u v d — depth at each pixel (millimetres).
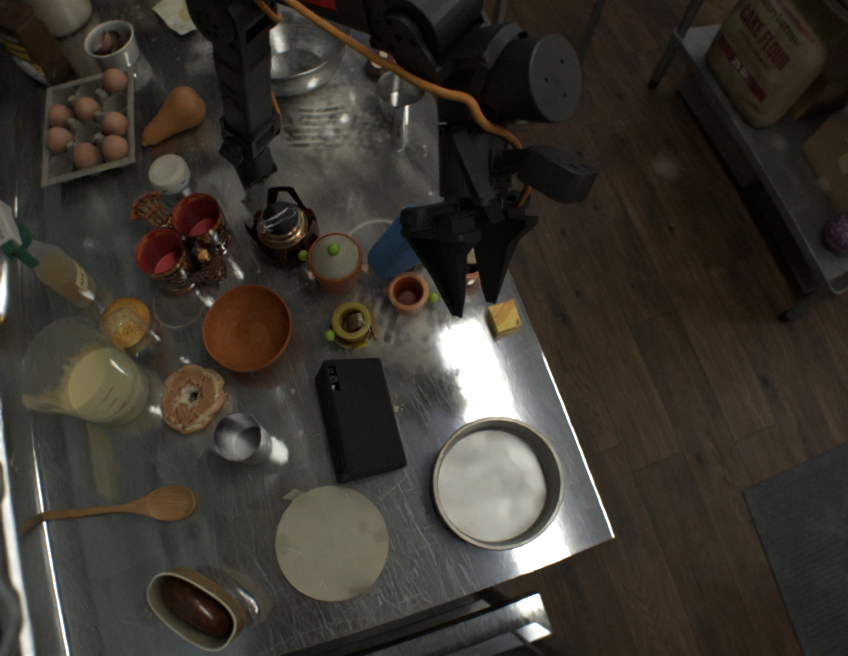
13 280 795
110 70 882
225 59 597
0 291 752
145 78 952
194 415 728
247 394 768
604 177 1972
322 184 882
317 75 857
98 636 653
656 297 1823
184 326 798
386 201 875
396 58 412
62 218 852
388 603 685
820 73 1584
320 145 907
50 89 902
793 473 1633
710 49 1776
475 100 404
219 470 733
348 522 710
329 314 811
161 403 732
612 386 1718
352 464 676
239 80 618
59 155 857
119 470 727
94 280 818
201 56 970
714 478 1629
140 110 927
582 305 1804
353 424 700
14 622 183
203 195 778
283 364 784
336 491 722
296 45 973
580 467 749
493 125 422
